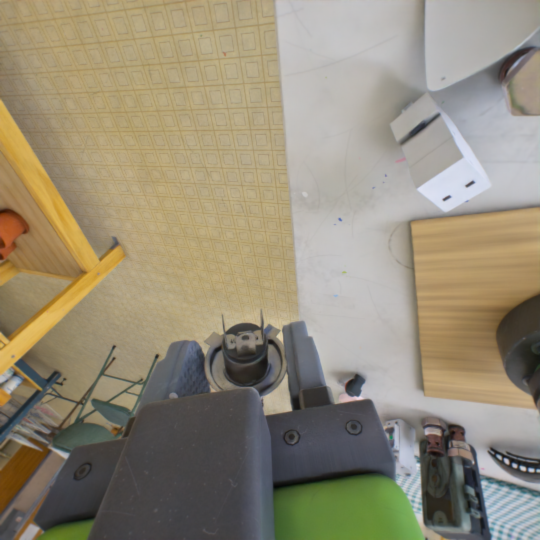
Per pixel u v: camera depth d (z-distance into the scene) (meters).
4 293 2.675
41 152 1.477
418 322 0.436
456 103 0.270
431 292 0.395
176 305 1.982
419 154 0.248
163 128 1.201
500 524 0.788
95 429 2.244
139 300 2.080
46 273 1.706
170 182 1.361
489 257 0.341
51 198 1.352
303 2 0.258
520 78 0.205
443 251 0.353
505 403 0.490
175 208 1.450
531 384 0.343
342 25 0.260
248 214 1.346
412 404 0.589
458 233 0.334
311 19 0.263
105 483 0.085
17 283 2.474
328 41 0.269
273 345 0.171
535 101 0.210
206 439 0.068
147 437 0.070
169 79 1.073
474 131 0.280
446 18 0.232
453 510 0.532
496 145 0.282
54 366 3.603
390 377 0.554
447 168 0.218
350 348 0.535
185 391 0.130
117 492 0.061
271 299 1.663
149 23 0.980
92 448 0.095
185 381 0.132
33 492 6.263
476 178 0.227
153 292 1.965
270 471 0.075
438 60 0.235
